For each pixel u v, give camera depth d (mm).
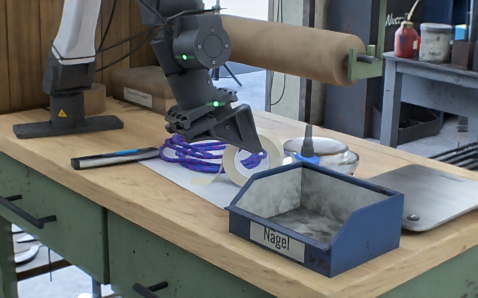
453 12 4883
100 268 1196
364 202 949
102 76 1676
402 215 976
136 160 1224
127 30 1688
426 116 4777
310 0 4528
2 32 1486
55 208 1276
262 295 906
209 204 1052
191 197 1077
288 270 860
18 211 1293
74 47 1286
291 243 877
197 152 1275
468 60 2329
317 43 1262
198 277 999
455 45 2347
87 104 1491
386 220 890
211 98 1045
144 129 1409
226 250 923
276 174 990
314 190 1012
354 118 4599
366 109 4533
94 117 1446
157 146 1308
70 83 1330
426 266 932
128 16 1680
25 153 1297
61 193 1248
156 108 1522
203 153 1250
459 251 983
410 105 4840
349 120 4632
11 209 1311
